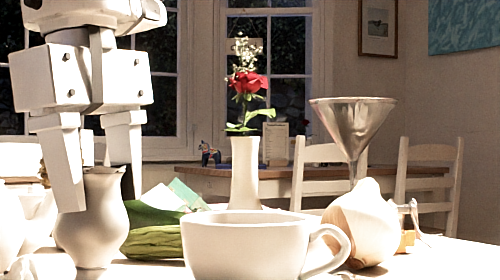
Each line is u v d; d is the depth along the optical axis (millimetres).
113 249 559
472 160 3858
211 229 452
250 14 4100
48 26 543
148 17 597
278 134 3410
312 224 1020
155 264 683
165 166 3976
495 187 3719
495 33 3665
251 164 832
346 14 4083
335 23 4041
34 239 634
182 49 4071
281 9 4078
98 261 556
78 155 532
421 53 4205
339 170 3057
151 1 606
